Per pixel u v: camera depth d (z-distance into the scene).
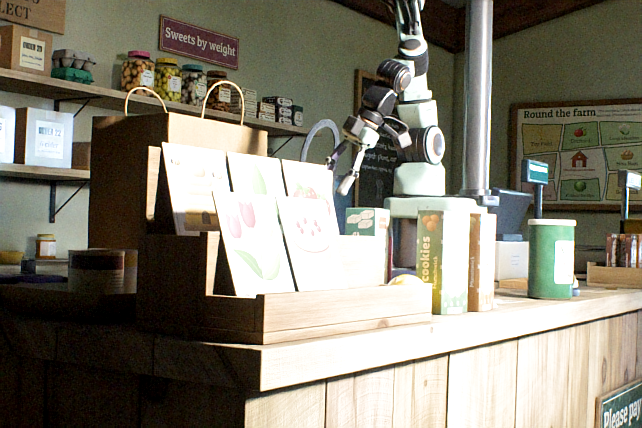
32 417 1.058
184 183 1.022
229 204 0.984
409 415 1.178
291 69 5.038
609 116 6.156
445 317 1.278
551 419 1.648
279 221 1.158
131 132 1.546
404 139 1.588
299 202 1.100
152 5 4.114
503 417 1.450
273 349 0.883
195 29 4.345
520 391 1.507
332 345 0.972
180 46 4.258
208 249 0.944
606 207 6.134
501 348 1.437
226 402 0.910
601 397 1.877
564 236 1.708
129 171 1.542
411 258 1.760
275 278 1.011
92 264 1.081
